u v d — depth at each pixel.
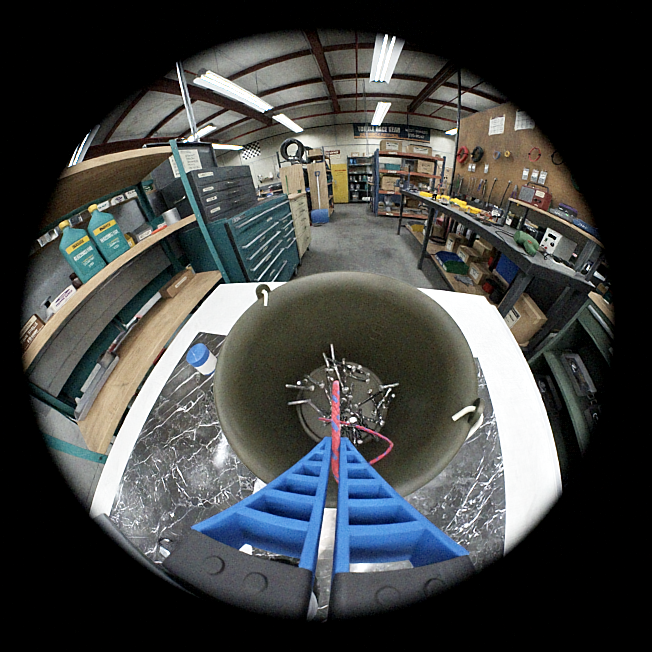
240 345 0.220
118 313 0.625
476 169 1.182
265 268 1.257
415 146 2.482
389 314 0.286
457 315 0.492
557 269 0.330
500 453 0.198
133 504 0.160
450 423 0.119
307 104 3.317
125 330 0.660
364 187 5.674
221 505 0.212
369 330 0.338
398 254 2.313
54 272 0.220
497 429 0.236
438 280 1.785
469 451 0.229
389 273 1.957
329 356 0.416
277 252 1.428
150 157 0.323
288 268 1.715
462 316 0.486
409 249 2.428
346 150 4.663
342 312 0.332
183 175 0.486
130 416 0.338
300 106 3.424
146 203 0.587
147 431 0.312
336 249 2.583
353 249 2.530
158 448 0.283
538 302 0.819
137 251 0.404
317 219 3.841
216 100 1.751
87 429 0.256
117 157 0.197
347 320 0.343
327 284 0.297
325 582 0.105
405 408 0.250
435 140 3.476
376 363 0.374
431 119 2.913
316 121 3.908
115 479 0.189
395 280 0.260
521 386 0.278
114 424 0.308
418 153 2.587
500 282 1.368
